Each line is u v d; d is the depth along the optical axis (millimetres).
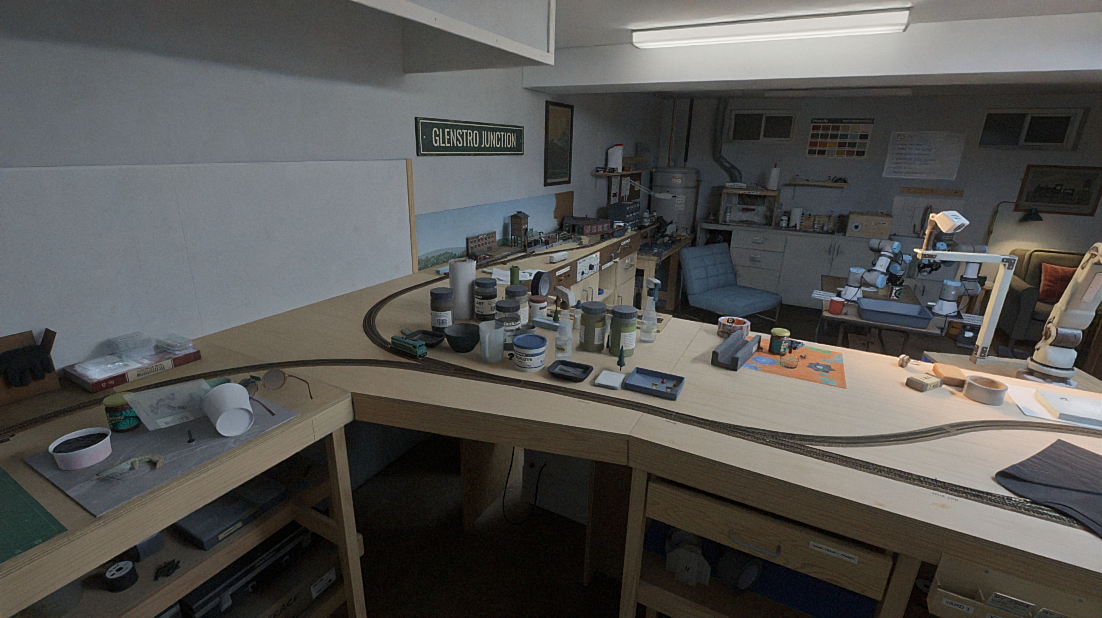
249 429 1157
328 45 1967
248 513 1531
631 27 2498
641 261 4476
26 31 1222
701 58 2714
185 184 1578
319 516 1581
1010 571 876
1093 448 1167
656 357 1624
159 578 1340
